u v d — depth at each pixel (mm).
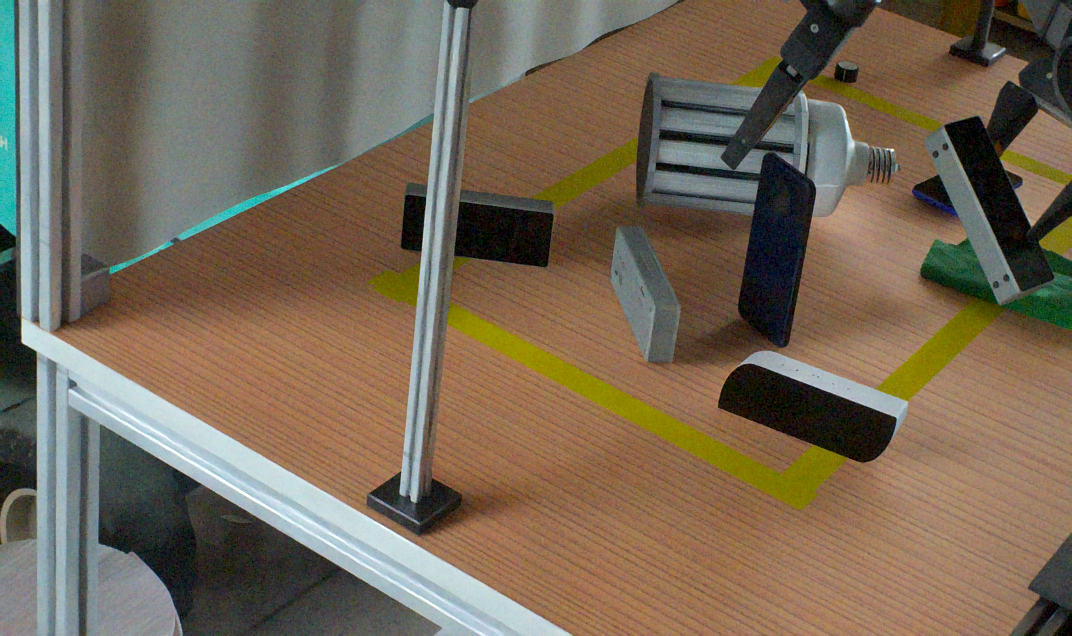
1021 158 2498
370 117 2265
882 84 2646
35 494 2779
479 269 2078
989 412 1965
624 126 2428
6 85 2871
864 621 1654
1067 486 1869
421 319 1623
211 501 3300
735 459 1835
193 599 3082
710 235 2211
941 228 2301
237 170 2111
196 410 1791
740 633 1619
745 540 1729
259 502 1782
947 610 1682
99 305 1916
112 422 1870
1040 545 1781
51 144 1785
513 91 2474
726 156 1892
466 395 1869
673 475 1800
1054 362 2067
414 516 1676
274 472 1741
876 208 2324
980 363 2045
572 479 1774
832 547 1737
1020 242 1832
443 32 1517
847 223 2281
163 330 1898
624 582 1657
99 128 1909
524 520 1713
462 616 1681
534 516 1720
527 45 2514
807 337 2045
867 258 2213
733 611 1643
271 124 2129
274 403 1816
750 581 1680
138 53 1911
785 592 1674
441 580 1659
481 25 2406
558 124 2408
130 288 1956
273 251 2054
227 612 3066
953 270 2185
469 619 1679
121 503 2698
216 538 3218
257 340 1904
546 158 2324
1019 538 1786
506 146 2337
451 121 1540
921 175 2417
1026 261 1826
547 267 2101
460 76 1526
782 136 2178
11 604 2477
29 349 3260
